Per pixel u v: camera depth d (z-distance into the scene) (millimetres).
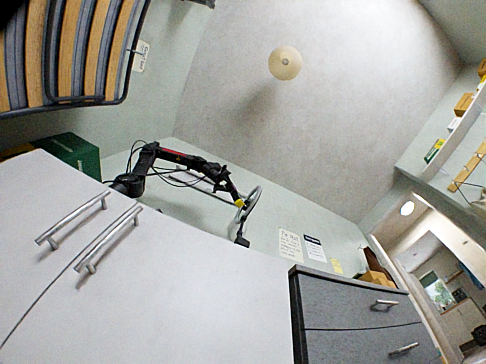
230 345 194
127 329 138
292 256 1031
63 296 108
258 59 1173
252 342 212
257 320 249
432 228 1939
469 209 793
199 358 159
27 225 113
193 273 262
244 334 218
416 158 1444
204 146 1671
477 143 790
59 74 185
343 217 2252
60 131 402
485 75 589
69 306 106
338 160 1755
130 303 165
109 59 317
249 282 308
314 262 1091
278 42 1078
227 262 321
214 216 968
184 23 741
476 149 797
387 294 527
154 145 584
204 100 1383
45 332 65
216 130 1572
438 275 2727
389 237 2536
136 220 255
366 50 1053
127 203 287
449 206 1106
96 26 195
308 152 1714
